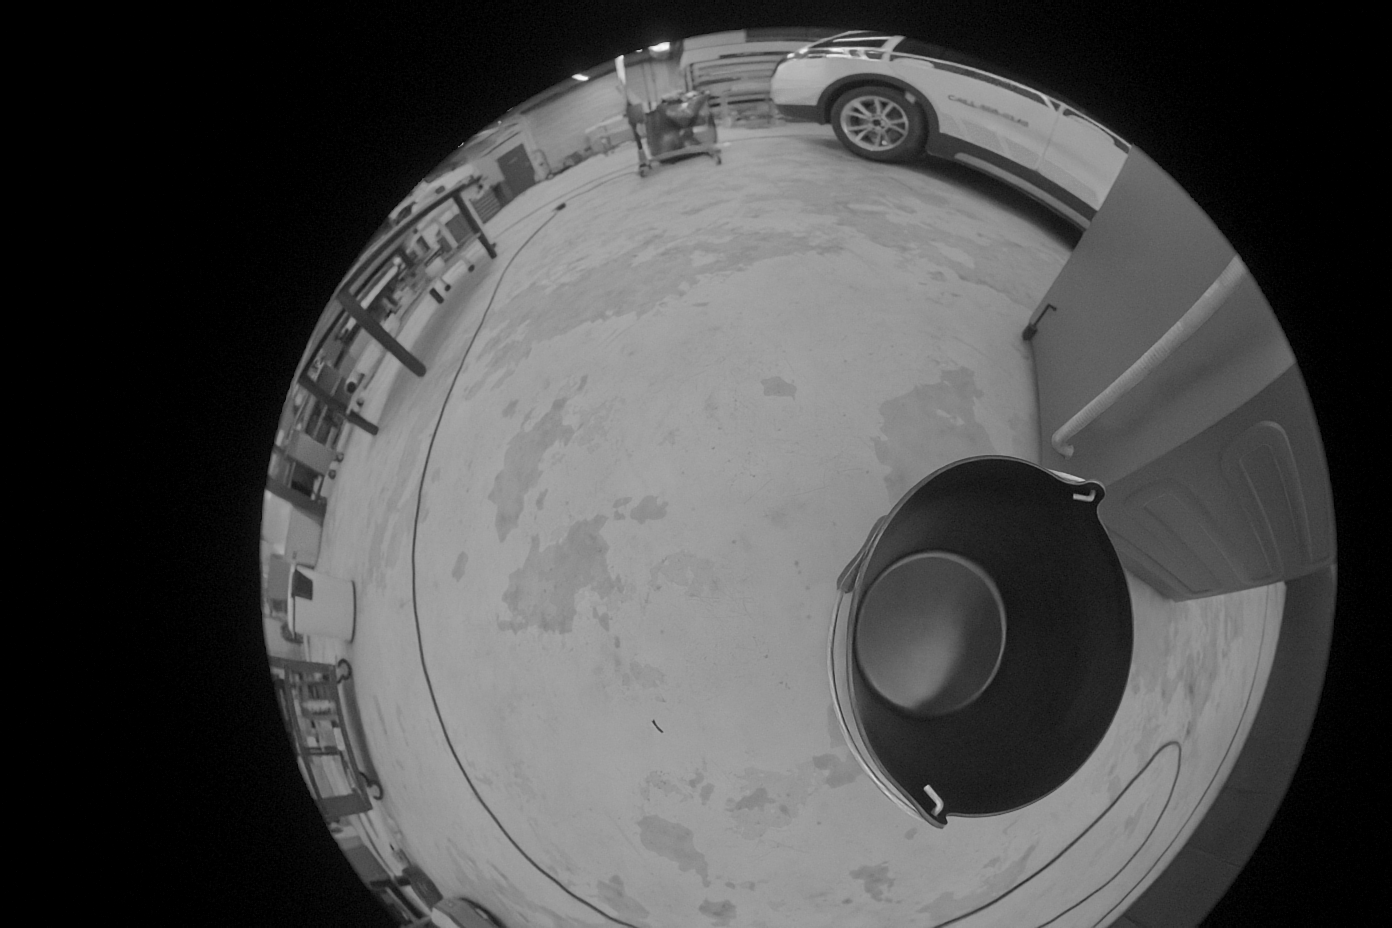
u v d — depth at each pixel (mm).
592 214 789
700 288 586
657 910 356
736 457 501
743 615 460
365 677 393
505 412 535
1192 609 453
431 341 680
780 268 599
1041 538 337
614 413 521
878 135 687
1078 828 375
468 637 444
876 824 403
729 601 463
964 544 439
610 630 454
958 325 568
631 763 418
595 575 469
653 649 450
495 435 524
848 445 506
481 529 484
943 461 503
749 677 445
